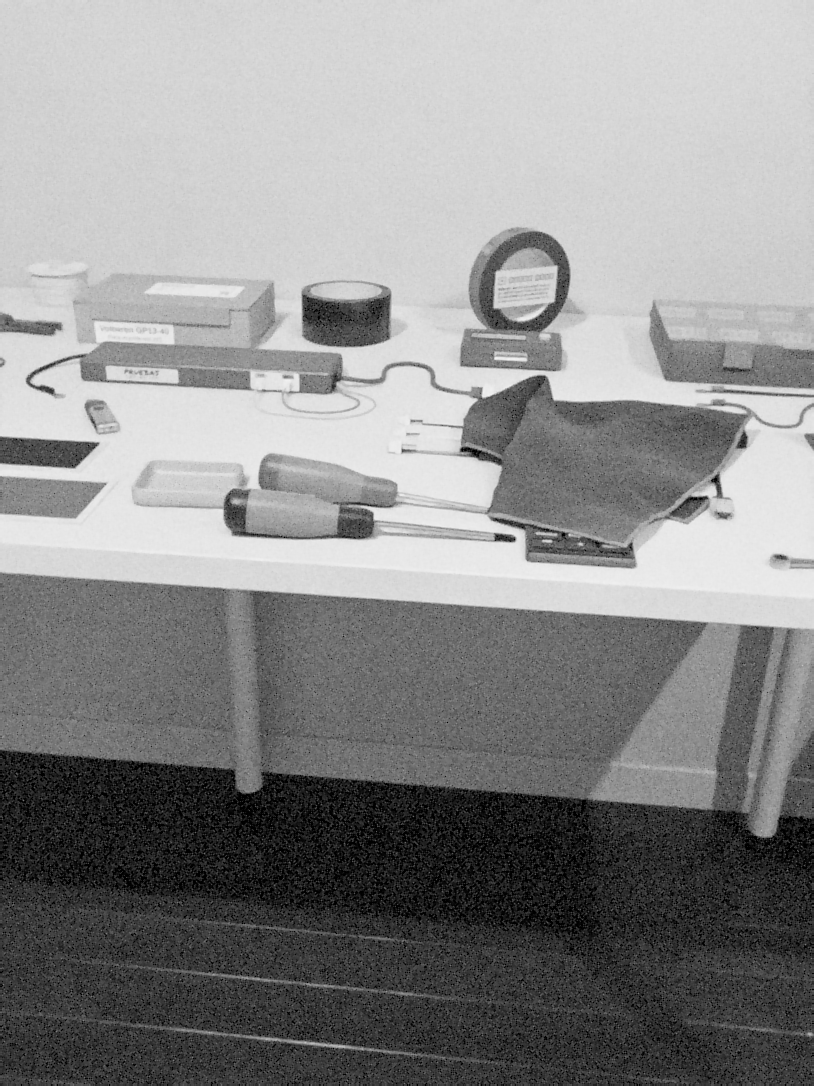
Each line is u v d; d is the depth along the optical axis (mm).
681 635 1512
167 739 1676
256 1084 1198
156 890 1456
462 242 1307
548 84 1221
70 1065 1214
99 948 1365
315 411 981
